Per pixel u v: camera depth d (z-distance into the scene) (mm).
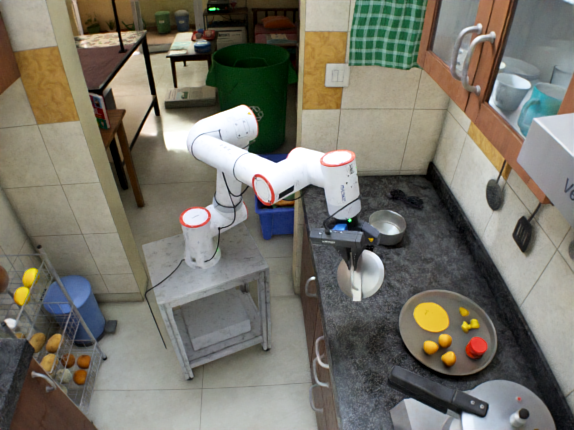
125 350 1975
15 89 1335
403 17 1218
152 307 2184
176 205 2854
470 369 1045
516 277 1139
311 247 1427
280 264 2439
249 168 939
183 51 4166
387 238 1385
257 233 2643
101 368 1892
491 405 722
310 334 1785
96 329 1964
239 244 1664
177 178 3103
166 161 3285
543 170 403
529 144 424
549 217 981
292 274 2366
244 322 1845
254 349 2001
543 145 400
